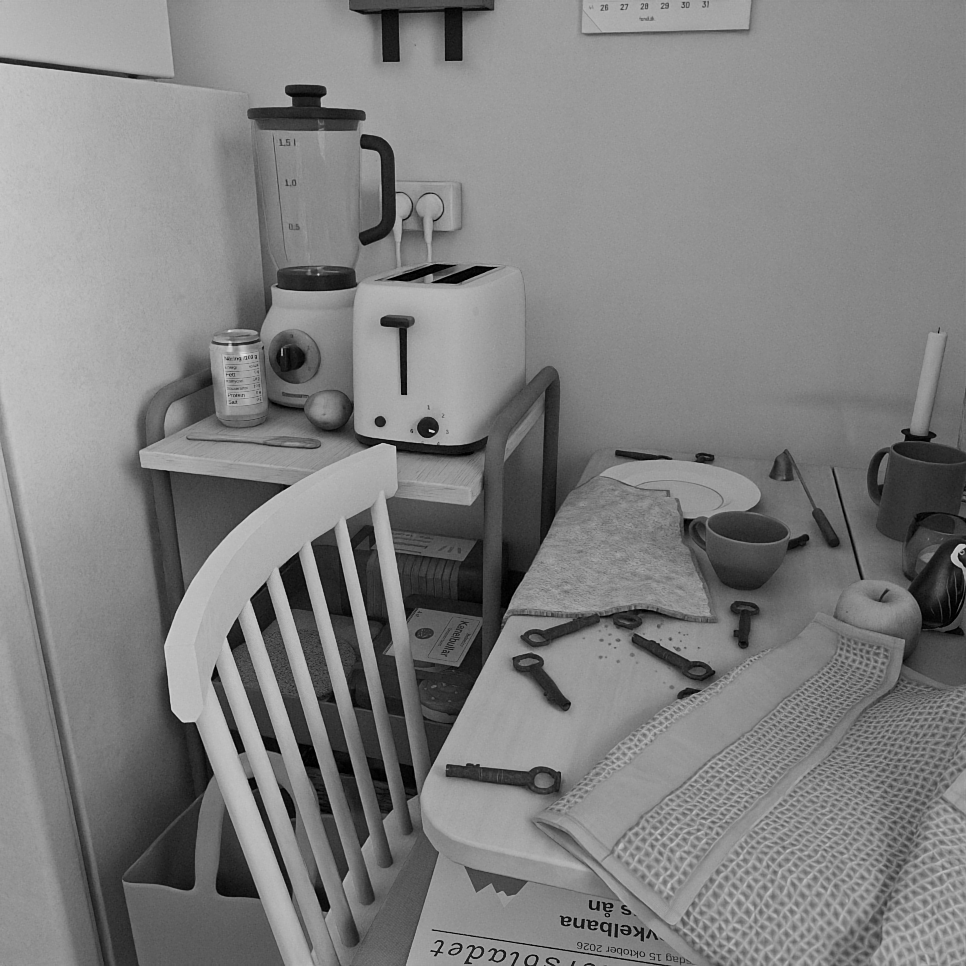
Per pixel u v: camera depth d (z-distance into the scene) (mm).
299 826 966
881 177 1106
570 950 753
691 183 1169
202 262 1180
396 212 1224
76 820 1072
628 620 811
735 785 583
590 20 1127
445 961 742
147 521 1125
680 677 723
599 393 1302
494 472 945
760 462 1225
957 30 1032
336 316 1145
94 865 1097
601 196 1206
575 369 1300
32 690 959
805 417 1233
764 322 1204
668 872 518
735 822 548
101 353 1008
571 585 864
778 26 1080
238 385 1075
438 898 805
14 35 922
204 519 1251
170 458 1007
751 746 629
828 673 717
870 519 1037
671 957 748
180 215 1123
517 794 591
